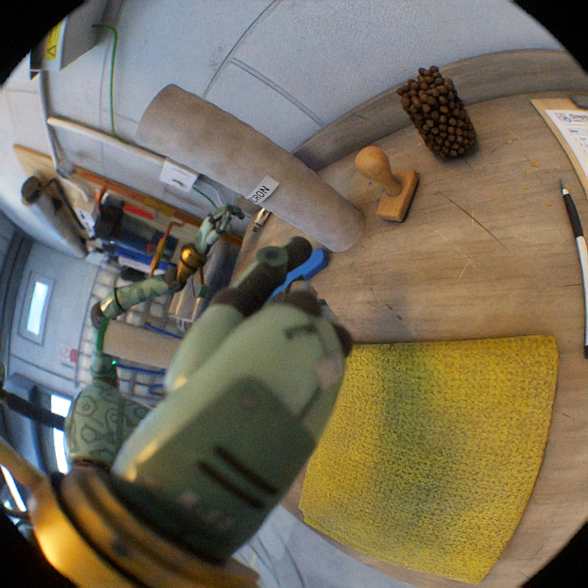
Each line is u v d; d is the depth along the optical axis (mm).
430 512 86
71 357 1768
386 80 179
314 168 362
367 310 208
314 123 282
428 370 129
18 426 740
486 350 104
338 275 252
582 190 55
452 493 83
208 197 518
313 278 285
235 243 673
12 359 1045
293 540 929
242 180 168
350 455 154
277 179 174
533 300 95
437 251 167
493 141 129
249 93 236
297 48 157
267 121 290
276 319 61
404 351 149
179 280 429
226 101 251
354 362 177
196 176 405
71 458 173
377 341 189
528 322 95
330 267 267
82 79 115
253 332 57
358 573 528
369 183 256
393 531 94
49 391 1389
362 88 202
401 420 136
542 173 89
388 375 153
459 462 92
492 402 92
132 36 85
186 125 119
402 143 229
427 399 127
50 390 1416
